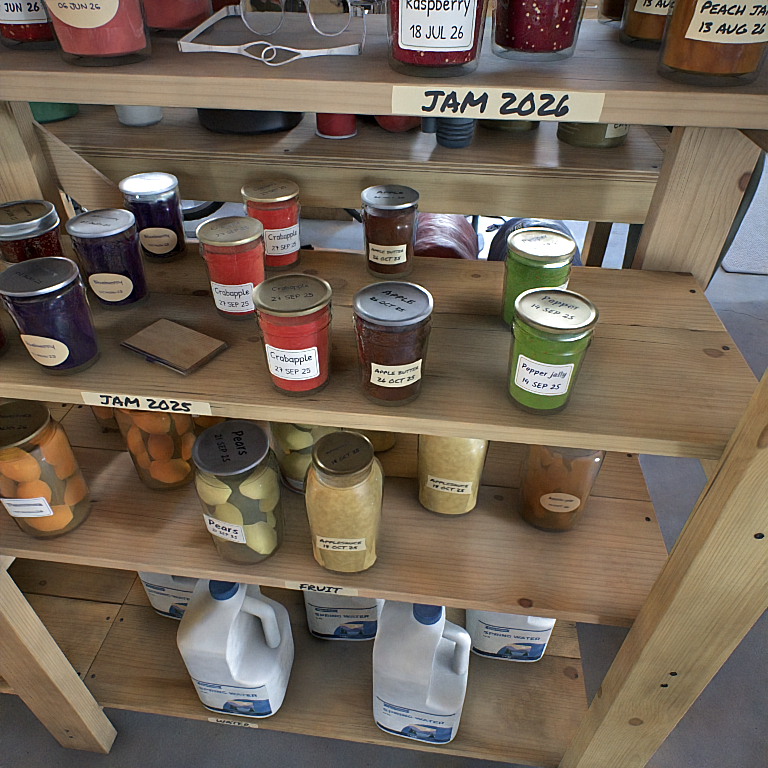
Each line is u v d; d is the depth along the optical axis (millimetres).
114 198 806
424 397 542
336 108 365
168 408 549
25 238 618
